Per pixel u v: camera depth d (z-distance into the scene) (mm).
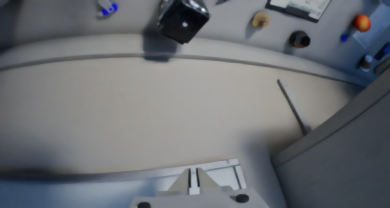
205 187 103
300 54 642
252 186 294
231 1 386
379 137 150
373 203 149
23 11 155
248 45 538
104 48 317
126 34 367
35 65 228
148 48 366
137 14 337
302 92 531
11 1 110
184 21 272
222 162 280
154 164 253
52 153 182
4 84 164
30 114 184
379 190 144
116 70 318
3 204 83
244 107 394
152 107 306
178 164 268
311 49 628
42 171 159
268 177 316
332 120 211
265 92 454
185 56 406
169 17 256
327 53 672
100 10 284
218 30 460
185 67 396
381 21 524
